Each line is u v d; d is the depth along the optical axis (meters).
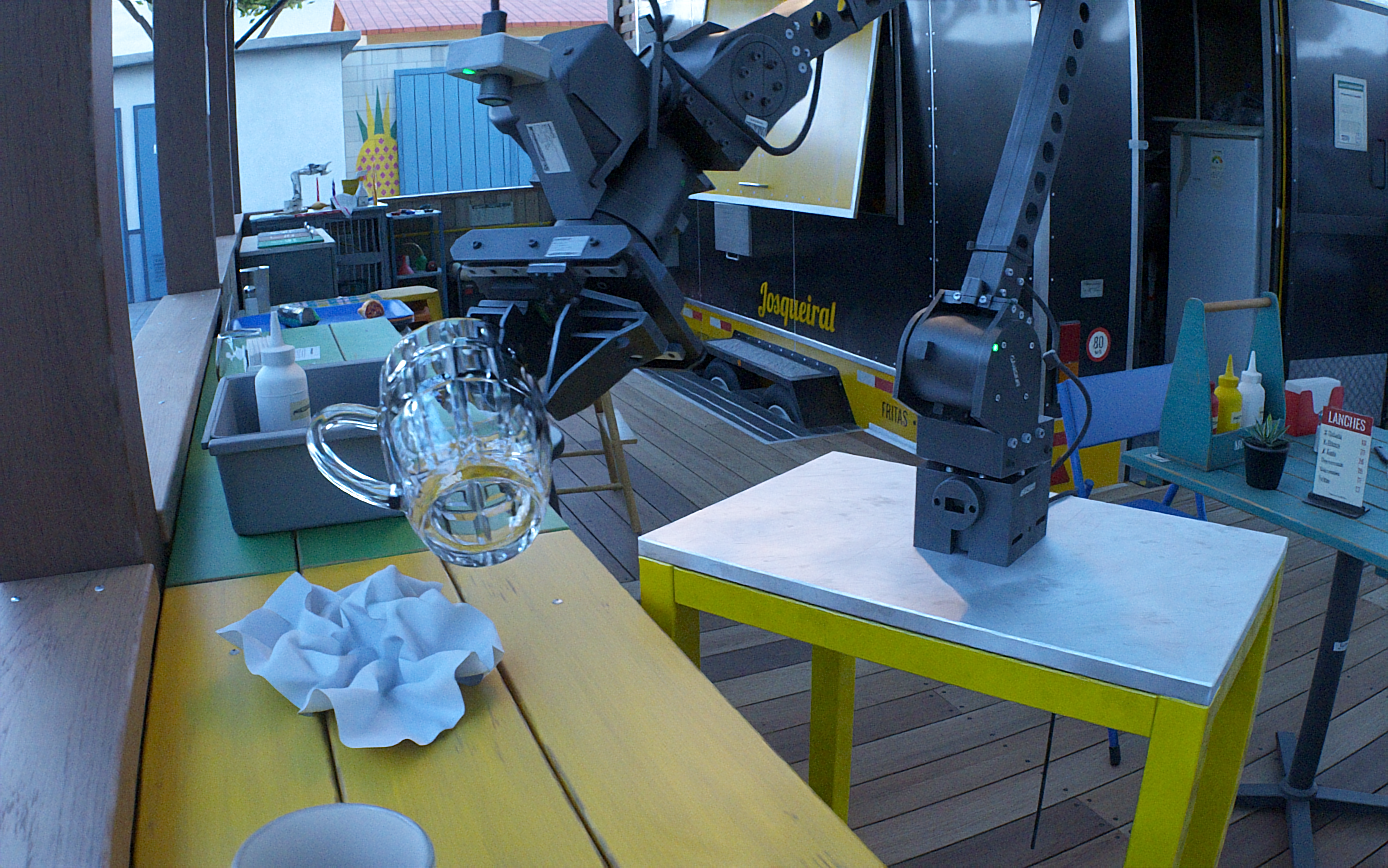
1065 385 2.223
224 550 0.985
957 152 3.978
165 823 0.556
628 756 0.642
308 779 0.612
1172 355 4.781
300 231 5.463
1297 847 1.743
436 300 4.469
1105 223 3.700
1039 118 0.796
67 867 0.432
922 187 4.236
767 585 0.823
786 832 0.560
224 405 1.139
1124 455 1.905
